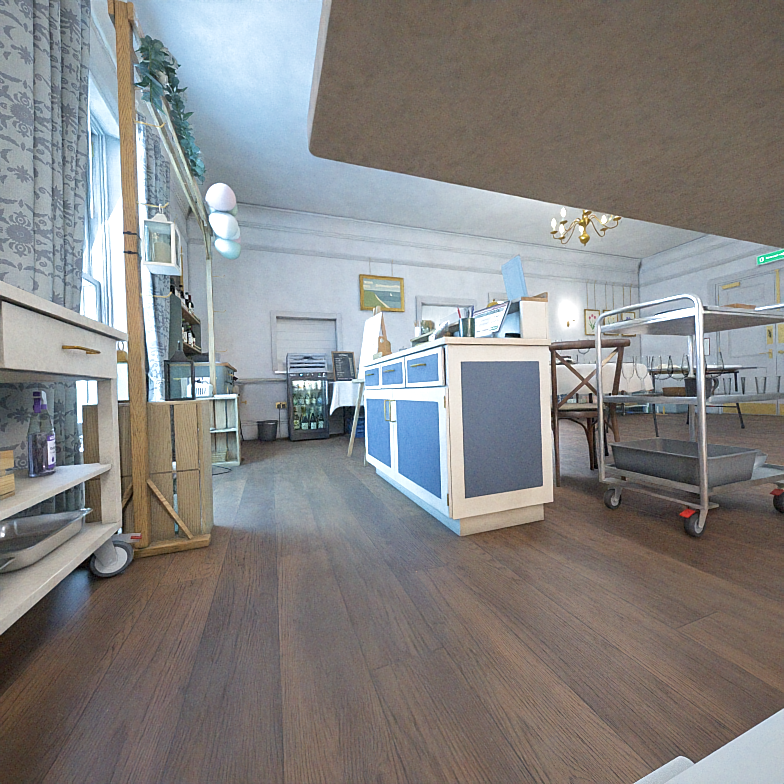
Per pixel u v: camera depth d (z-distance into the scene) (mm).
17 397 1214
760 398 1401
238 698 690
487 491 1410
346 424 5048
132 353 1309
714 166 202
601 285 6841
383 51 127
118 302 2514
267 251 4717
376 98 147
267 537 1458
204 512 1440
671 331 1731
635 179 212
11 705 692
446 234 5472
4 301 710
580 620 884
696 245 6154
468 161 190
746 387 5634
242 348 4603
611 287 6935
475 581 1077
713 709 634
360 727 622
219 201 2644
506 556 1228
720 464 1347
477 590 1029
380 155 183
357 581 1099
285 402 4760
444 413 1360
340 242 5062
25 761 583
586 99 151
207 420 1559
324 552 1305
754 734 310
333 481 2330
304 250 4886
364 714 647
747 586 1004
